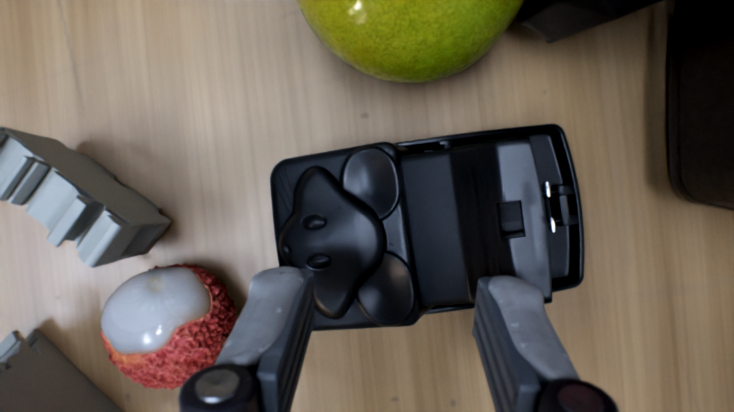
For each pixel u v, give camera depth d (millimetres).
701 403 181
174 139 170
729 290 182
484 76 177
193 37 171
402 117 175
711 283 181
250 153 172
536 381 87
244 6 172
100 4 169
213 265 171
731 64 136
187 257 171
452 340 176
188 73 171
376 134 174
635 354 179
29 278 168
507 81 177
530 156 126
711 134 143
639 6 118
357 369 174
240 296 172
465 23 124
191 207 171
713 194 148
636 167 180
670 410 180
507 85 177
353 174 147
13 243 167
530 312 105
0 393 134
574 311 178
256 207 172
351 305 149
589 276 178
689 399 181
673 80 160
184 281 145
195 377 84
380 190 145
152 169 170
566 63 178
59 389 153
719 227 181
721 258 181
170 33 171
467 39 128
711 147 144
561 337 178
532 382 87
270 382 87
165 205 170
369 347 174
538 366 90
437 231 143
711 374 181
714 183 144
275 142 172
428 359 175
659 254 180
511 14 132
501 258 129
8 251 167
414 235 145
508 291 110
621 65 179
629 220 179
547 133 175
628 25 180
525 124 177
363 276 144
